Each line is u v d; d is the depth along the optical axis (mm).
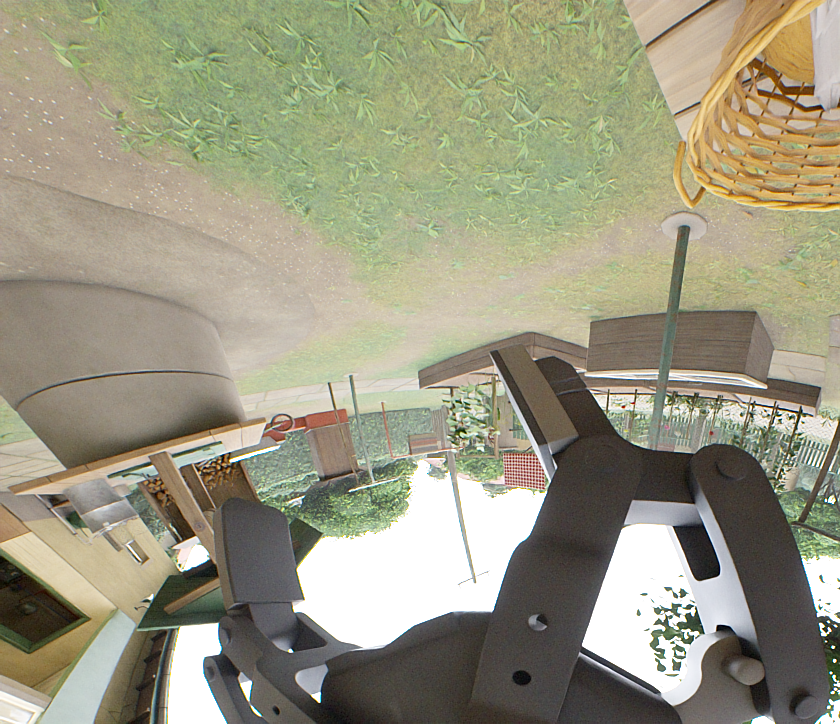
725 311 756
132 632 1678
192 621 909
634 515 51
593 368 1464
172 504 2027
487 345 1519
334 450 3610
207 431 506
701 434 3360
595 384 2839
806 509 2350
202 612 995
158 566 2827
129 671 1419
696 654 53
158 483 1524
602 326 1132
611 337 1192
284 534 58
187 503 651
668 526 59
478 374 1972
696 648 54
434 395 3709
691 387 2350
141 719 1232
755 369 1126
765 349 1033
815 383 1576
